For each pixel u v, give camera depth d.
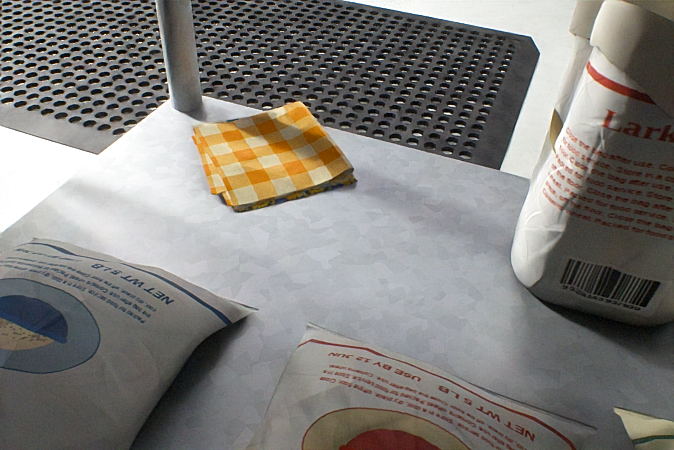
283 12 1.620
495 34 1.562
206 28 1.540
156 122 0.756
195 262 0.573
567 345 0.516
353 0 1.726
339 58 1.421
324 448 0.364
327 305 0.540
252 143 0.705
